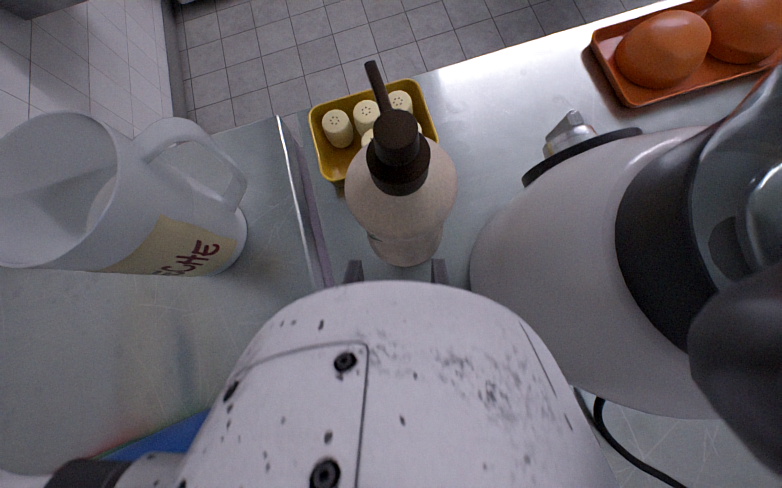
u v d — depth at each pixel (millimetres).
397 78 1371
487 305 58
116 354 282
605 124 286
